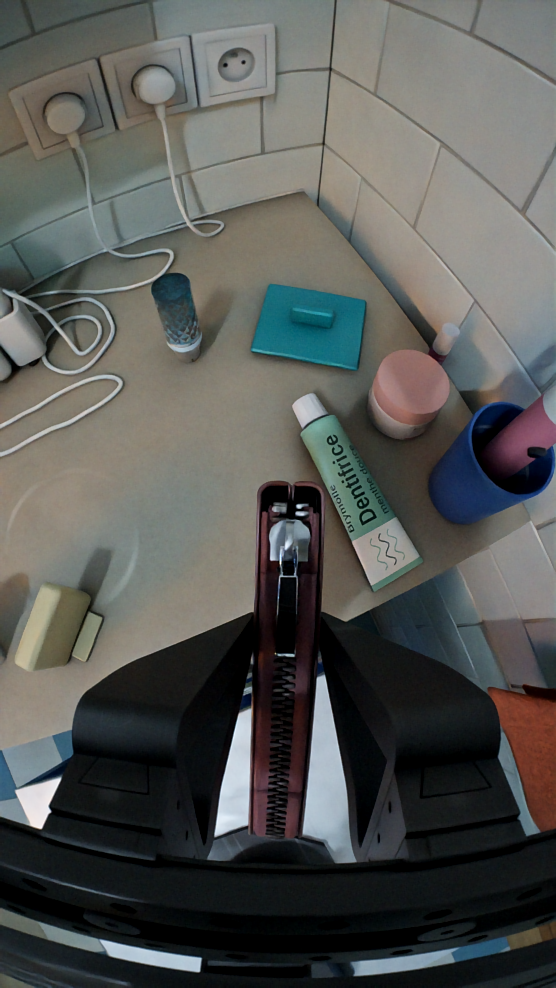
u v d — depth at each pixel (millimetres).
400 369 331
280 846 390
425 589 721
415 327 449
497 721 60
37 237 391
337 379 388
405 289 429
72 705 311
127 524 354
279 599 108
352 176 403
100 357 404
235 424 377
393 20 207
